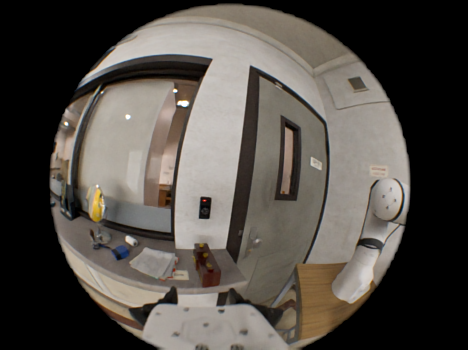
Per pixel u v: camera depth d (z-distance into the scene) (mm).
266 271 667
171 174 3077
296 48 488
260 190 568
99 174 373
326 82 685
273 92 568
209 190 474
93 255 125
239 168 507
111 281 239
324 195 865
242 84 485
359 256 116
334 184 841
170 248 423
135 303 286
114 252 209
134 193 486
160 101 483
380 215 76
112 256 200
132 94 390
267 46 538
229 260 425
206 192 470
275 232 640
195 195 455
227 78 451
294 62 692
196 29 266
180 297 441
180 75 454
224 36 377
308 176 724
